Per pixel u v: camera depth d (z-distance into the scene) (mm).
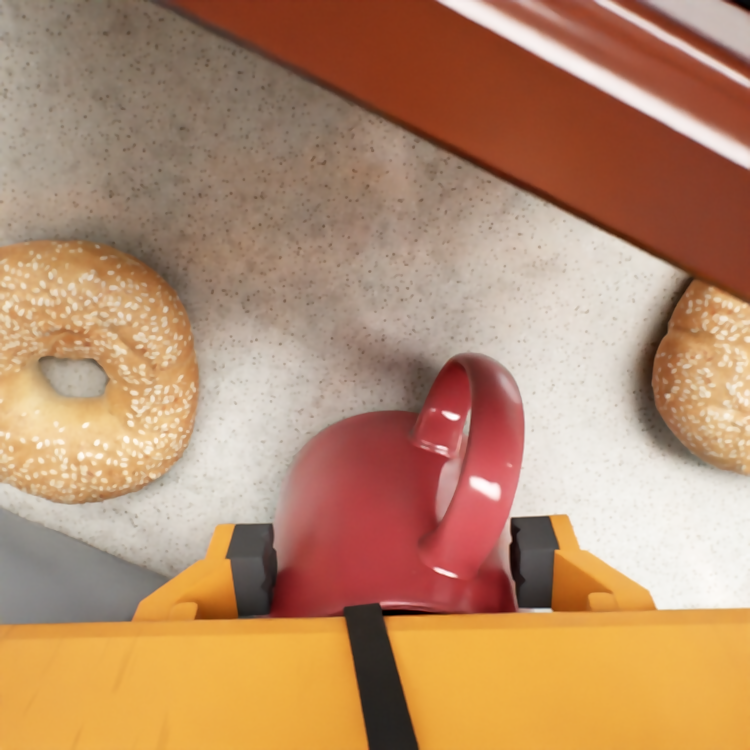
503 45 58
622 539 289
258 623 159
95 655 153
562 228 242
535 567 192
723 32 66
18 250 231
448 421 248
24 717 140
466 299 252
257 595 198
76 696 144
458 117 62
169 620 172
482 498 185
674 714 133
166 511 288
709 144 61
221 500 285
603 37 59
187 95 228
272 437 274
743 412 239
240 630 157
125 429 248
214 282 251
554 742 130
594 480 279
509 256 246
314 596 190
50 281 226
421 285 250
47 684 147
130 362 238
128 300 231
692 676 140
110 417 249
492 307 253
